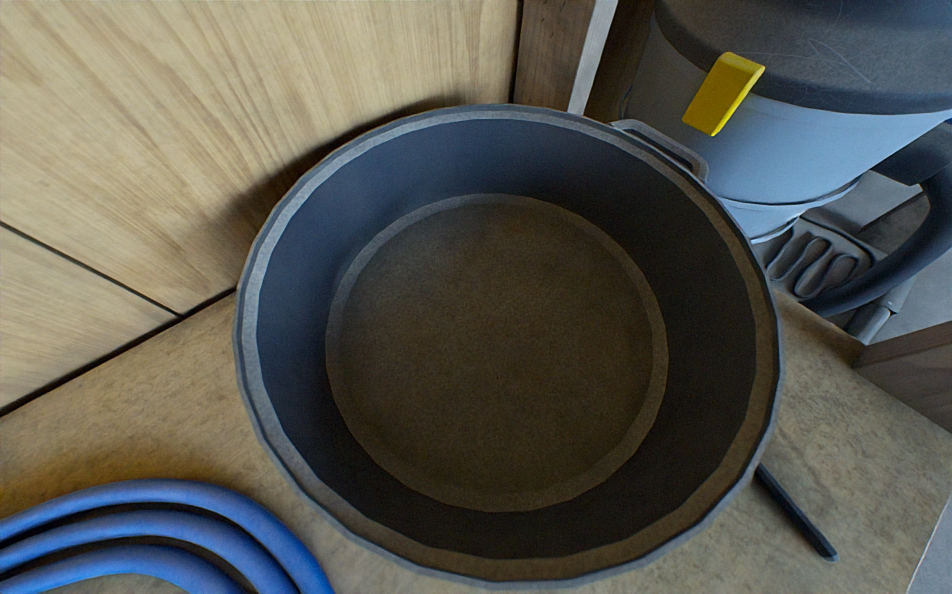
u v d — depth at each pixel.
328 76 0.301
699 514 0.191
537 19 0.370
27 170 0.229
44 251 0.261
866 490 0.291
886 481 0.294
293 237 0.298
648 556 0.177
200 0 0.226
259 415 0.213
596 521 0.221
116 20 0.211
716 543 0.271
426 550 0.184
